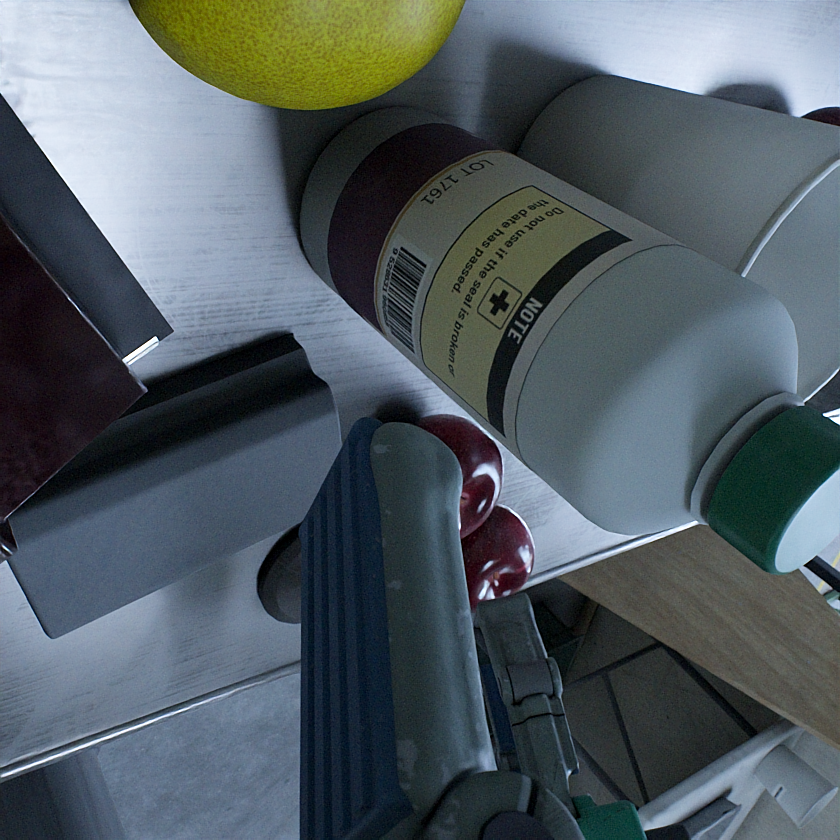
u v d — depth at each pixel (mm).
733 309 186
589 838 299
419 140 260
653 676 2524
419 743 70
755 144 260
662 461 189
